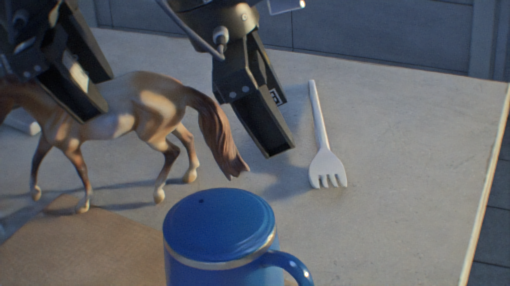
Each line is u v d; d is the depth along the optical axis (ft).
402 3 7.323
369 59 7.761
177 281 1.926
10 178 2.698
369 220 2.448
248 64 2.003
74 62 2.177
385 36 7.568
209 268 1.857
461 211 2.460
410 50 7.559
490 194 6.762
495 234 6.362
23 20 2.050
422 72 3.127
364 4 7.459
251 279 1.898
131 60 3.307
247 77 1.928
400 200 2.516
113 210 2.539
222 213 1.936
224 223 1.908
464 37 7.295
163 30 8.381
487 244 6.274
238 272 1.872
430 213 2.460
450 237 2.370
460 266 2.271
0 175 2.714
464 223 2.416
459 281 2.225
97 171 2.707
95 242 2.400
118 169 2.711
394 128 2.830
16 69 1.999
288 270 1.858
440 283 2.222
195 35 1.885
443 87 3.034
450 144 2.740
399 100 2.973
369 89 3.042
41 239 2.420
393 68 3.159
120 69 3.252
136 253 2.355
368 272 2.272
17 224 2.502
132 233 2.426
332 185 2.592
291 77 3.135
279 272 1.989
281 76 3.145
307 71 3.167
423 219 2.440
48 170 2.724
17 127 2.924
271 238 1.915
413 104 2.948
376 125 2.850
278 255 1.882
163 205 2.549
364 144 2.762
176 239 1.893
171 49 3.364
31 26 2.101
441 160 2.671
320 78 3.120
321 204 2.519
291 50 8.000
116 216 2.493
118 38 3.471
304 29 7.820
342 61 3.218
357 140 2.782
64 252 2.369
